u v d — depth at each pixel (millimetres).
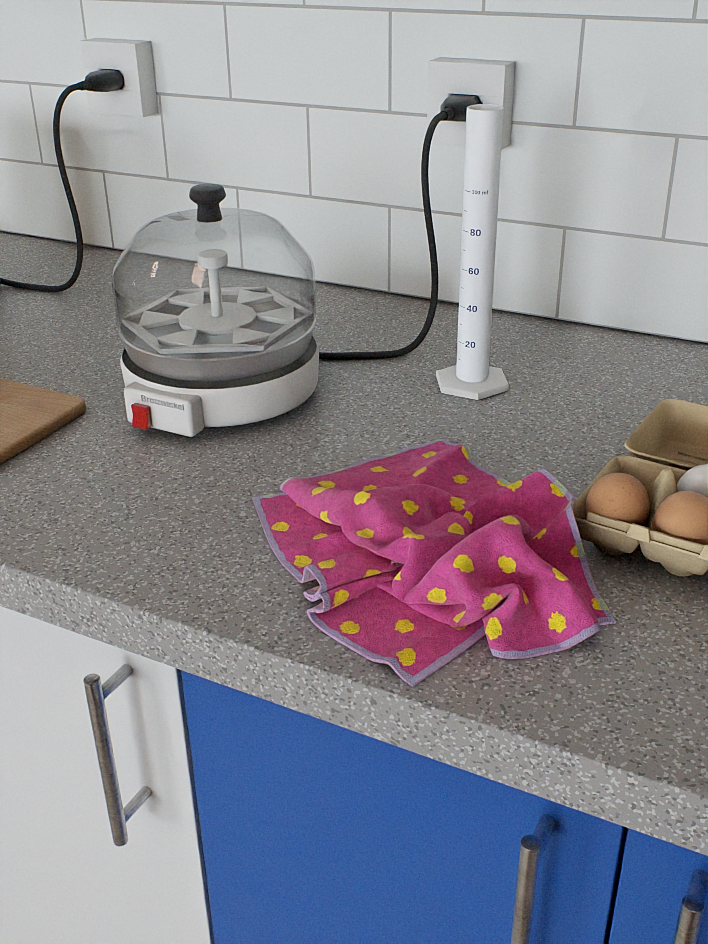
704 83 933
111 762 763
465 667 612
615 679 601
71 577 698
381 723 607
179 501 784
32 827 947
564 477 809
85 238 1354
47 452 855
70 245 1361
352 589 655
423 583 638
